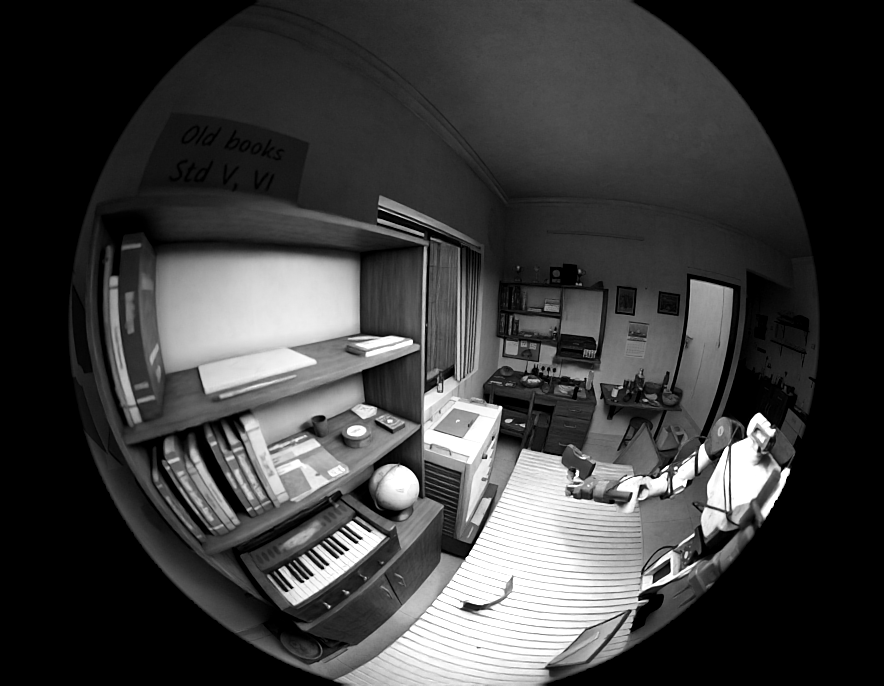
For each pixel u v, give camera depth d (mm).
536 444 2197
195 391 256
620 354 2097
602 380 2221
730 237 1082
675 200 1288
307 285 658
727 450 209
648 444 1224
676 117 406
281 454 506
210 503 184
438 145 1188
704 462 311
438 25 342
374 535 516
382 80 657
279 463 467
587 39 247
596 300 2182
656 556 500
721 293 1566
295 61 306
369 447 635
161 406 161
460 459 893
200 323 364
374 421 787
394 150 888
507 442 2421
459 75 680
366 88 629
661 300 1784
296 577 263
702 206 1089
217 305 406
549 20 215
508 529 687
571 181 1709
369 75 595
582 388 2074
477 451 941
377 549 464
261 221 320
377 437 692
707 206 1030
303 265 634
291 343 626
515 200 2399
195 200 162
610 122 766
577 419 1893
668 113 422
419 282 723
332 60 421
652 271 1806
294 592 209
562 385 2149
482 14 262
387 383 847
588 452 2049
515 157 1491
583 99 667
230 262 423
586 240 2143
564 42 320
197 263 336
